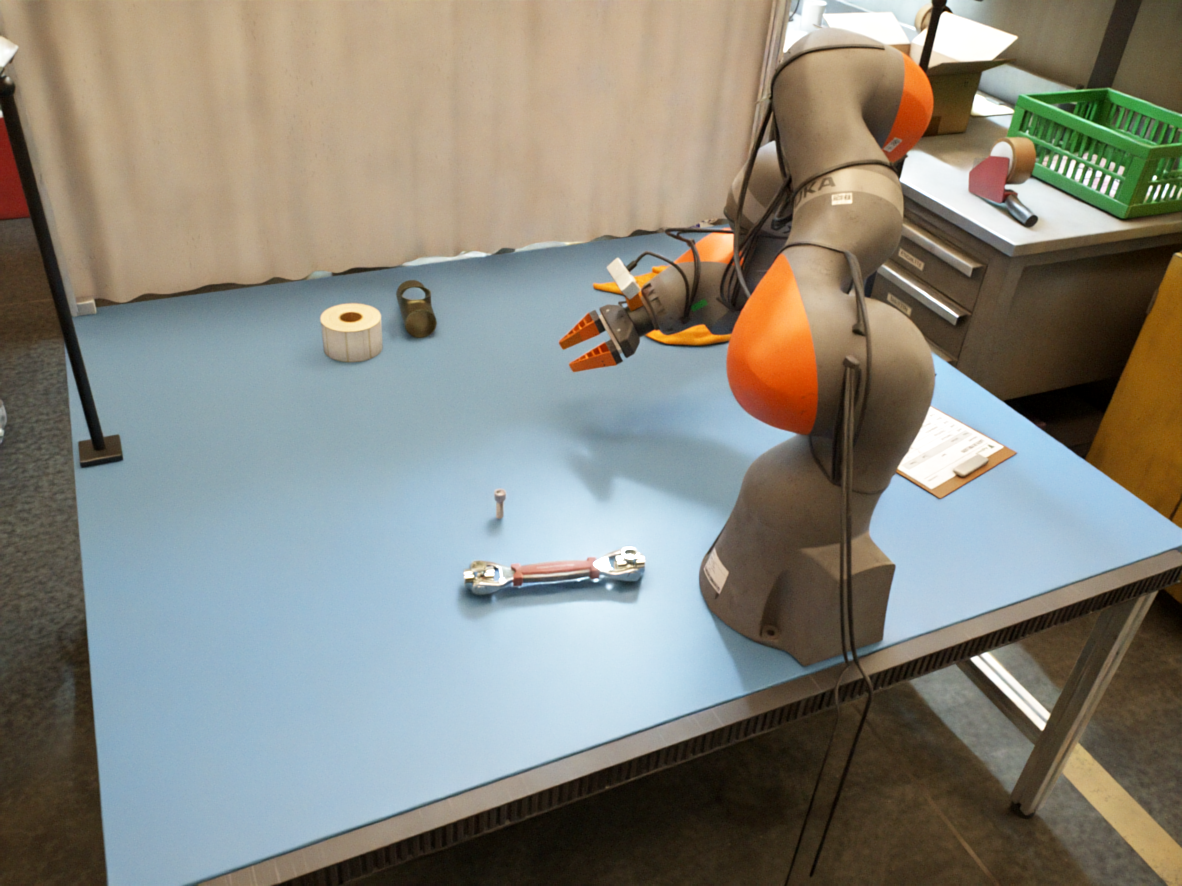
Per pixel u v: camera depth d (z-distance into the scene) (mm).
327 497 1502
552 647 1281
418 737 1154
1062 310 2383
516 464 1599
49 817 1825
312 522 1453
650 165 2316
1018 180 2214
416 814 1075
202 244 1990
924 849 1882
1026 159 2183
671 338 1945
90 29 1701
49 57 1699
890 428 1147
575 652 1276
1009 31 2993
